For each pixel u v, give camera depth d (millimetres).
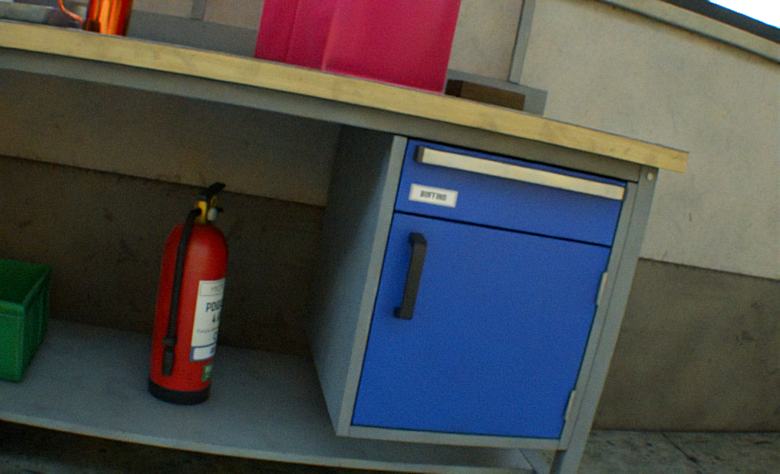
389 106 1126
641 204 1296
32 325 1452
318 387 1703
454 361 1272
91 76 1060
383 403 1260
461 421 1300
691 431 2297
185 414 1415
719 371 2271
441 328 1255
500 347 1286
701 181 2111
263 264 1887
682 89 2039
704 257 2166
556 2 1910
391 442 1492
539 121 1181
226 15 1745
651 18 1976
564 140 1197
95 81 1063
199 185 1813
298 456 1362
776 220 2204
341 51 1228
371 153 1326
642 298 2144
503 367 1295
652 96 2023
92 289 1805
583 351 1324
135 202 1787
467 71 1898
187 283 1404
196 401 1467
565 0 1914
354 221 1380
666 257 2135
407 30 1298
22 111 1680
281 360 1821
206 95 1104
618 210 1282
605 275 1292
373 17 1245
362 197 1342
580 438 1369
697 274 2173
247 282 1887
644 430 2249
